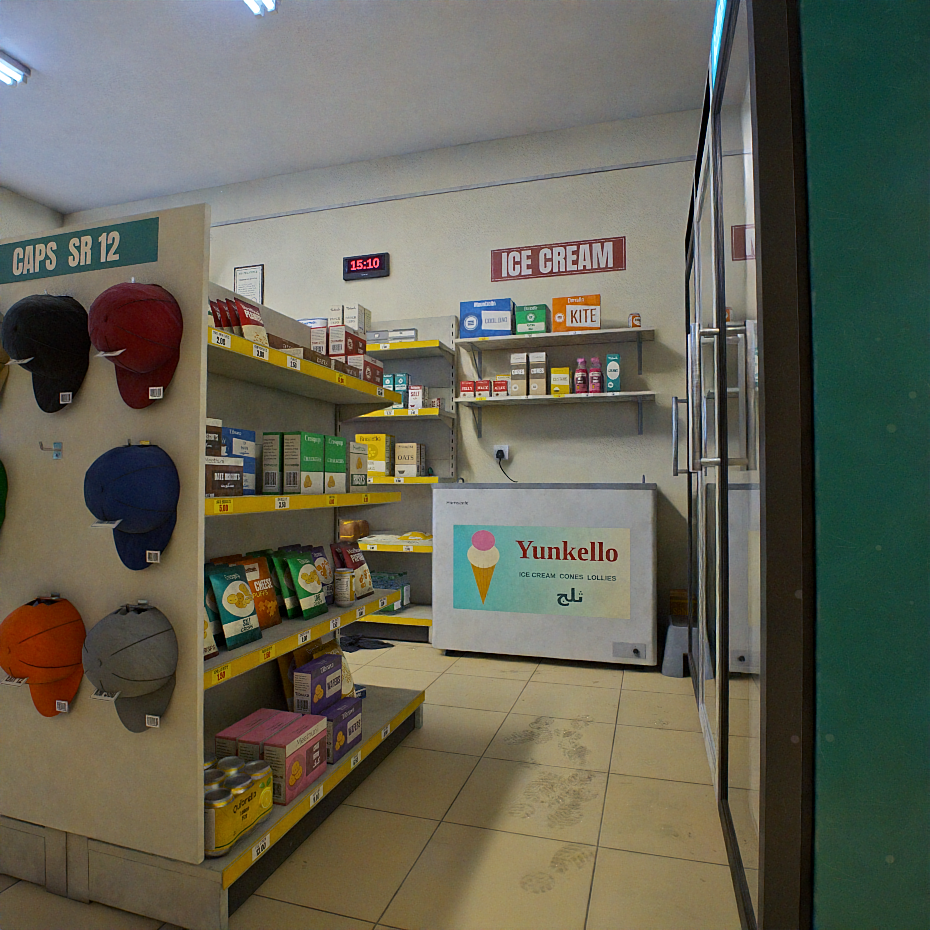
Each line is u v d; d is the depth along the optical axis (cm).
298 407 205.7
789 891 82.4
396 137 376.3
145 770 117.5
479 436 375.1
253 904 125.6
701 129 177.1
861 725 80.7
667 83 322.0
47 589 126.0
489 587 305.0
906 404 80.3
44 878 127.4
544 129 367.1
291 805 139.7
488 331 350.9
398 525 383.3
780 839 83.0
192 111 346.7
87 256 125.4
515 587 301.3
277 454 166.1
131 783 118.4
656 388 346.6
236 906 122.0
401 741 205.6
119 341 110.6
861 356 82.1
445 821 158.7
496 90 329.8
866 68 82.6
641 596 284.2
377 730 183.5
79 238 126.2
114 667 107.9
